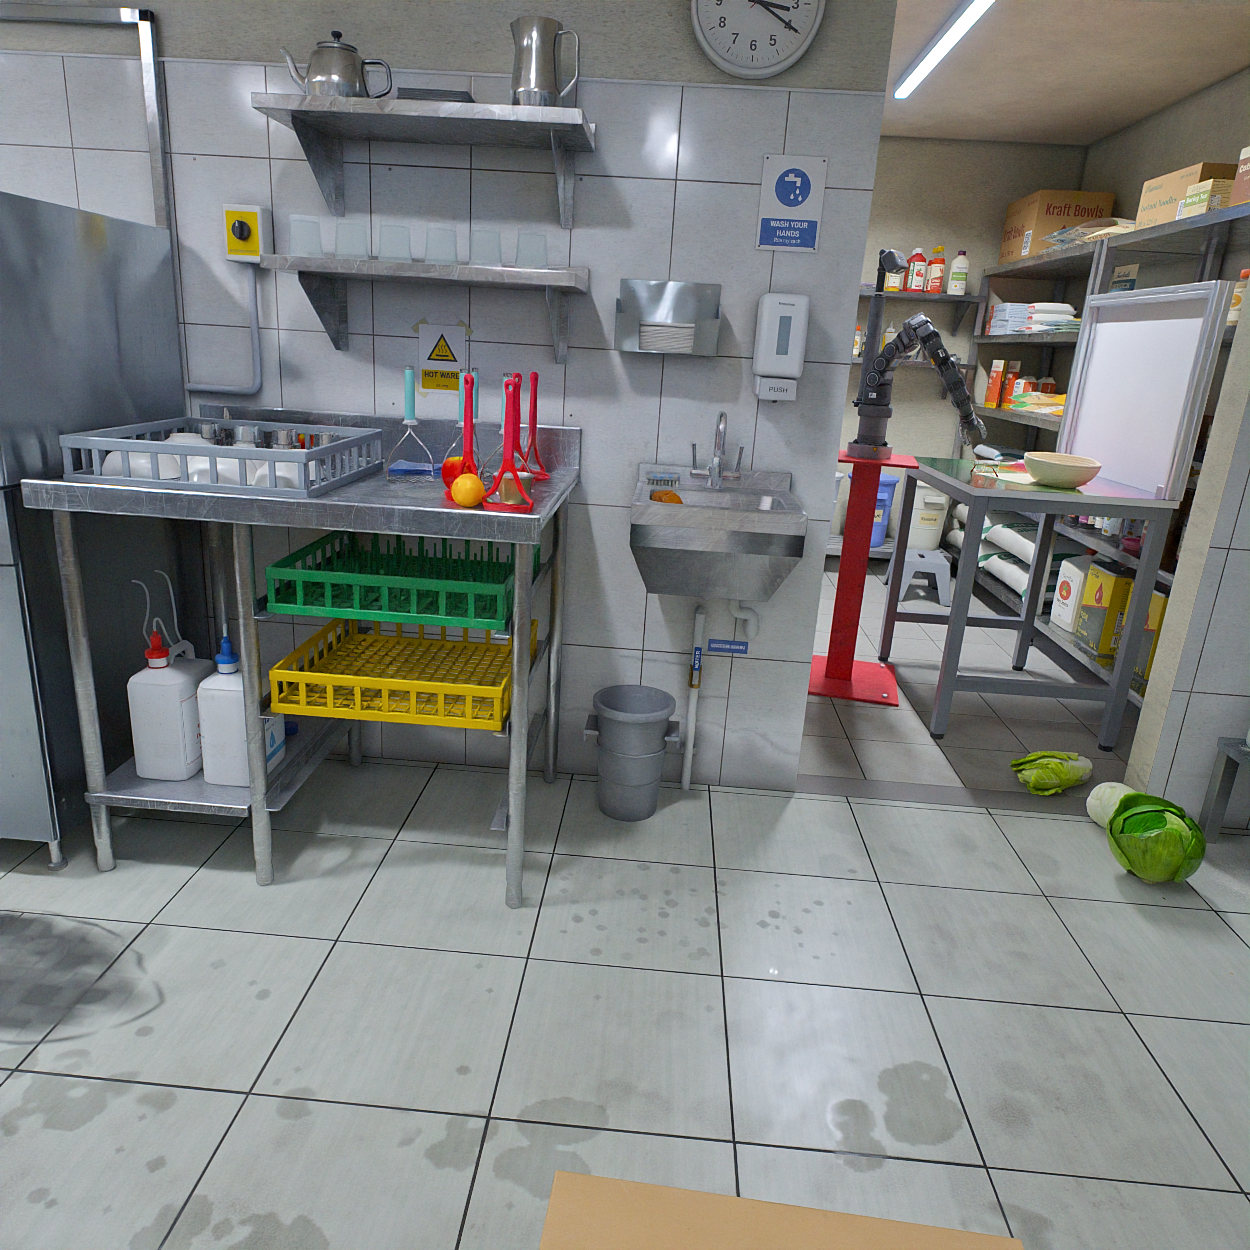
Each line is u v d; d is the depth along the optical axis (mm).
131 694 2000
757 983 1813
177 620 2394
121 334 2064
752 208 2171
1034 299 5177
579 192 2185
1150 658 3252
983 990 1833
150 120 2175
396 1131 1429
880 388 3184
